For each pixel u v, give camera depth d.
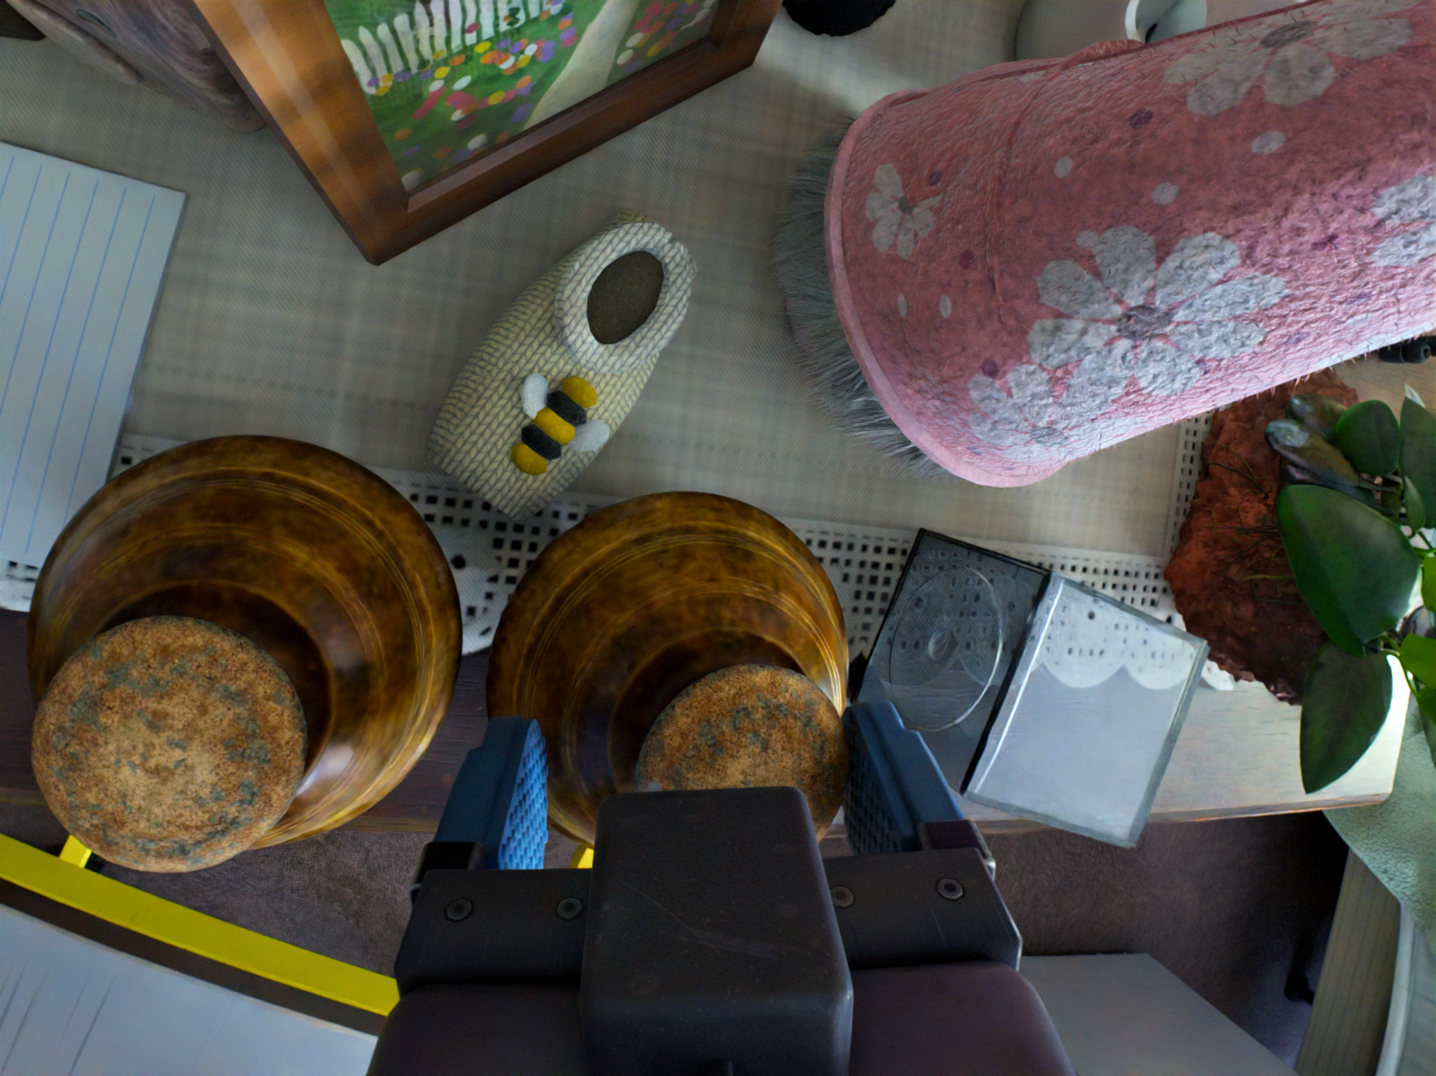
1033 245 0.168
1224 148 0.134
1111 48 0.184
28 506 0.230
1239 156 0.132
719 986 0.084
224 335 0.250
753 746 0.165
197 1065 0.279
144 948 0.282
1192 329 0.153
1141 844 1.321
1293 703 0.297
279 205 0.254
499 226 0.272
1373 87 0.116
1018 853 1.252
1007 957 0.109
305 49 0.150
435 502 0.268
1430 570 0.261
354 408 0.260
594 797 0.190
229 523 0.173
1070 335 0.167
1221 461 0.330
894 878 0.122
